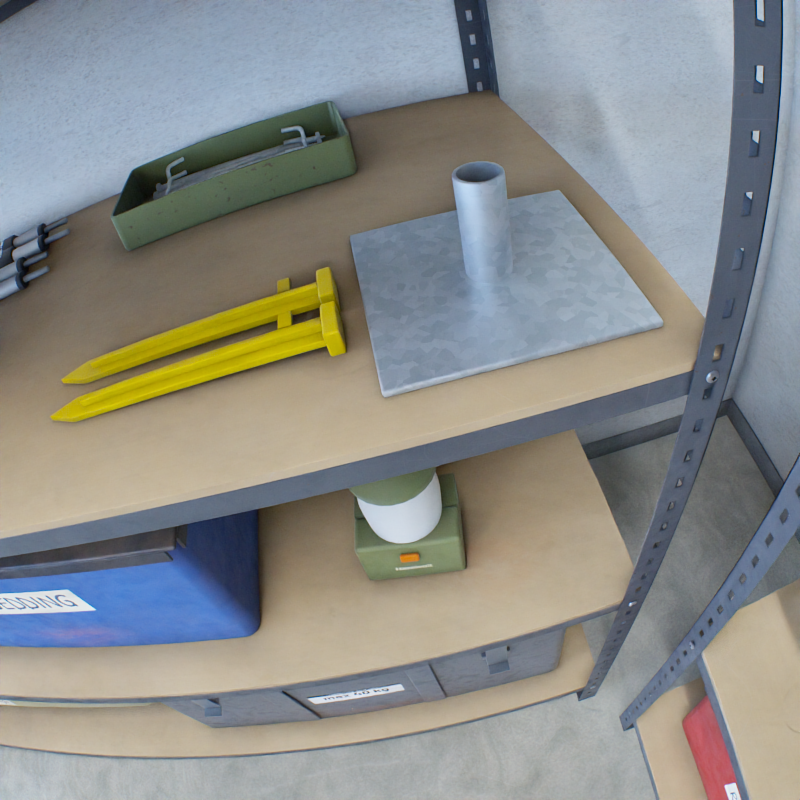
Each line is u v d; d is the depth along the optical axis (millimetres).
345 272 489
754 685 520
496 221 399
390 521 625
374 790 979
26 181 704
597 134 838
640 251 445
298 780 1010
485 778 964
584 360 376
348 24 665
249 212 604
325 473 367
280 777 1017
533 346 384
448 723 960
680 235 1004
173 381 418
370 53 701
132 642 683
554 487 773
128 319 509
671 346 370
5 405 463
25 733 986
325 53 690
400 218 535
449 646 649
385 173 607
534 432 376
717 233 1012
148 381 421
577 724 1007
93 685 657
